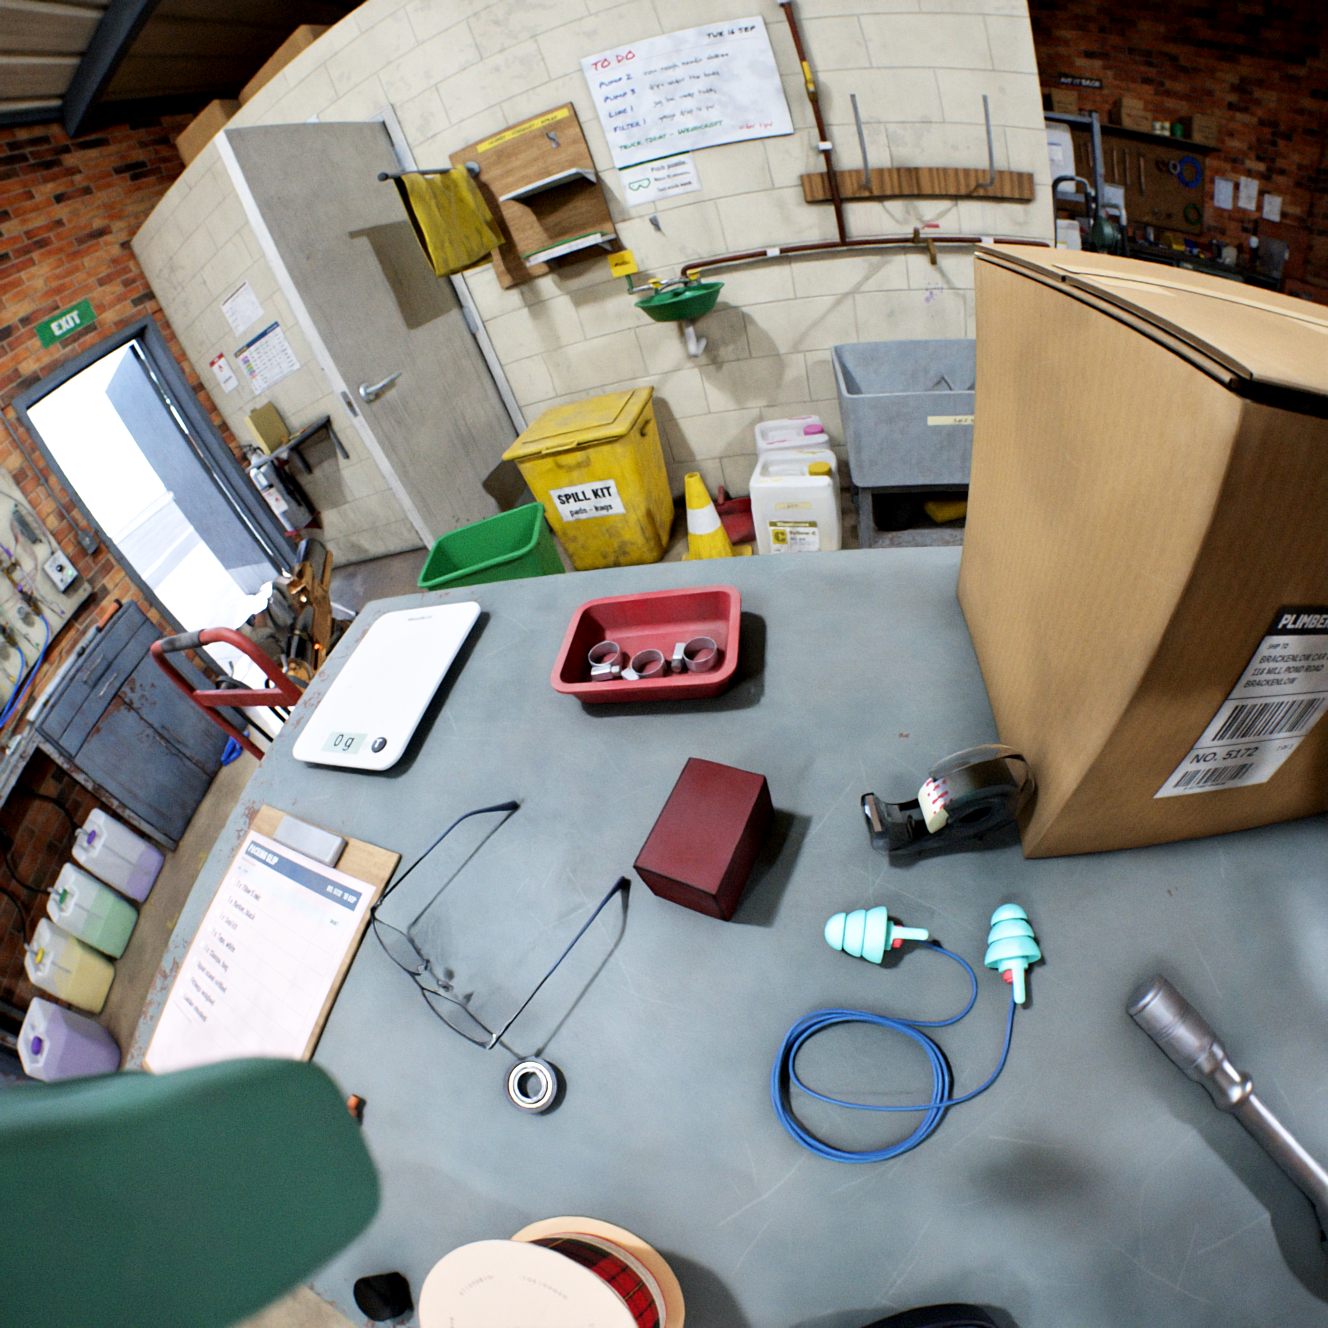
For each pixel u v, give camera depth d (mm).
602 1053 259
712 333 1712
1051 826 228
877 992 243
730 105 1038
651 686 387
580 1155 220
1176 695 144
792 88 954
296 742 498
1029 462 222
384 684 516
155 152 1184
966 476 1329
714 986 270
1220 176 1430
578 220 1433
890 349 1546
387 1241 188
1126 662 153
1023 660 264
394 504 2637
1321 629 97
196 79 1041
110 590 1774
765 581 485
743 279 1530
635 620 475
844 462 1998
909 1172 174
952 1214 151
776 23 770
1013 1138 166
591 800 377
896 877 281
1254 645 116
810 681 394
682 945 291
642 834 348
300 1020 300
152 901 1597
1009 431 240
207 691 882
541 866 351
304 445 2396
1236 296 115
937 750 326
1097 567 169
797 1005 251
